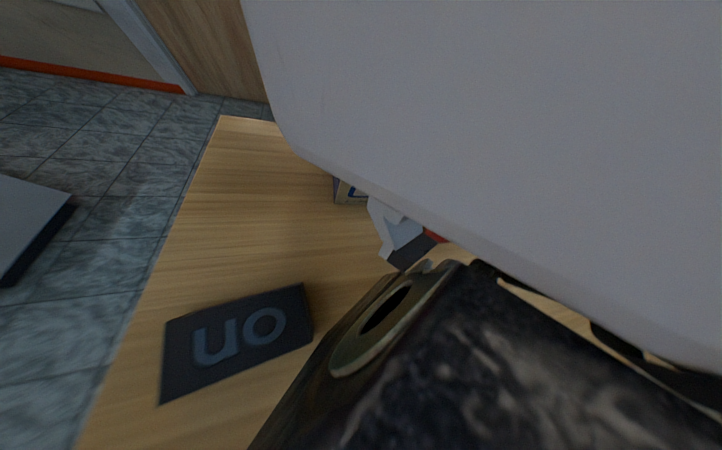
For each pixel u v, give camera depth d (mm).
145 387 99
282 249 158
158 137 1139
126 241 804
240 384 108
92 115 1101
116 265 751
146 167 1013
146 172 997
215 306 122
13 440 496
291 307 118
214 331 102
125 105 1206
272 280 143
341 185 152
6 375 547
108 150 1009
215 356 97
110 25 995
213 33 1115
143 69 1217
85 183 888
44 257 708
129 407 94
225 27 1094
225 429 98
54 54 1091
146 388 98
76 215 808
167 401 85
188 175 1052
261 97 1560
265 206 176
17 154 879
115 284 719
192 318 103
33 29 979
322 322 136
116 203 876
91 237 780
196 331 100
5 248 614
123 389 96
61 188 850
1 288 626
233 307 110
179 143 1155
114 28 1009
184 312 119
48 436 512
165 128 1190
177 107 1318
